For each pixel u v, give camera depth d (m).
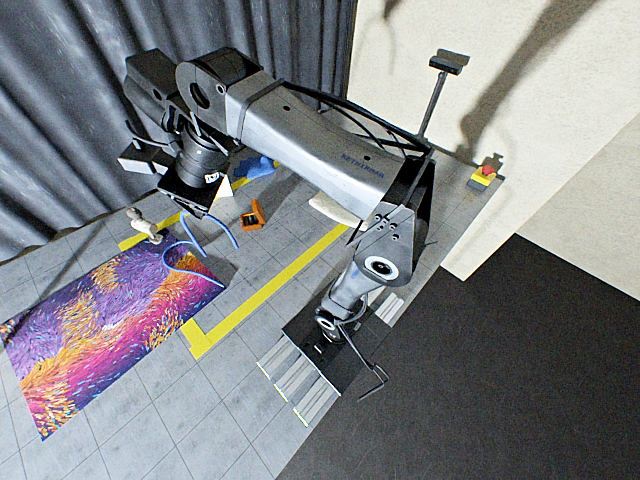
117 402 0.529
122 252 0.757
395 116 1.268
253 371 0.574
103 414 0.515
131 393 0.539
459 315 1.414
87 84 0.652
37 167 0.667
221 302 0.672
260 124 0.227
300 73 1.128
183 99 0.284
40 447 0.481
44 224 0.754
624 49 0.686
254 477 0.466
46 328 0.612
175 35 0.730
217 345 0.605
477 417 1.124
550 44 0.775
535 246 1.744
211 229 0.824
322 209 0.880
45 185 0.695
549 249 1.710
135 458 0.476
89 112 0.683
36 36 0.550
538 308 1.459
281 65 1.018
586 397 1.189
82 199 0.785
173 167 0.366
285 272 0.736
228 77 0.237
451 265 1.548
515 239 1.776
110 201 0.832
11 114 0.587
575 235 1.559
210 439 0.497
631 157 1.220
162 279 0.704
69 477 0.457
